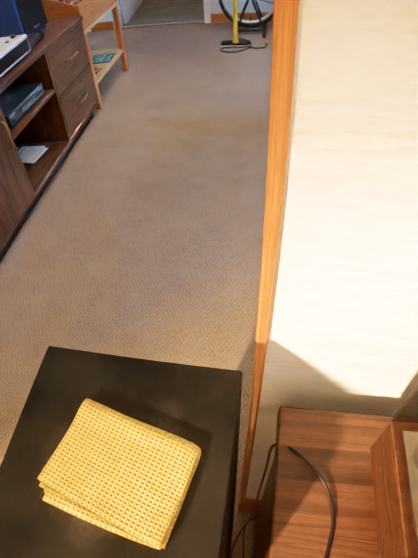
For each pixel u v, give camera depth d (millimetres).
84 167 2198
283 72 223
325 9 199
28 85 1922
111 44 3607
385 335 394
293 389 511
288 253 340
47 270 1704
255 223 1749
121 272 1647
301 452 433
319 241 323
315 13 202
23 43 1713
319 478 412
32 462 347
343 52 214
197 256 1658
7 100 1831
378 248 315
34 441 360
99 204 1959
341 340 415
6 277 1706
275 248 328
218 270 1596
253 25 3385
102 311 1527
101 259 1709
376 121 239
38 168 2086
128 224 1836
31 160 2116
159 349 1393
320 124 250
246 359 1330
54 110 2103
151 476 321
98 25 3932
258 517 862
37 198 2033
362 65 217
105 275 1646
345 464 418
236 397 369
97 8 2400
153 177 2055
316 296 372
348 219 301
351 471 412
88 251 1750
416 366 423
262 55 3023
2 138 1633
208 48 3236
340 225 307
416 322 370
